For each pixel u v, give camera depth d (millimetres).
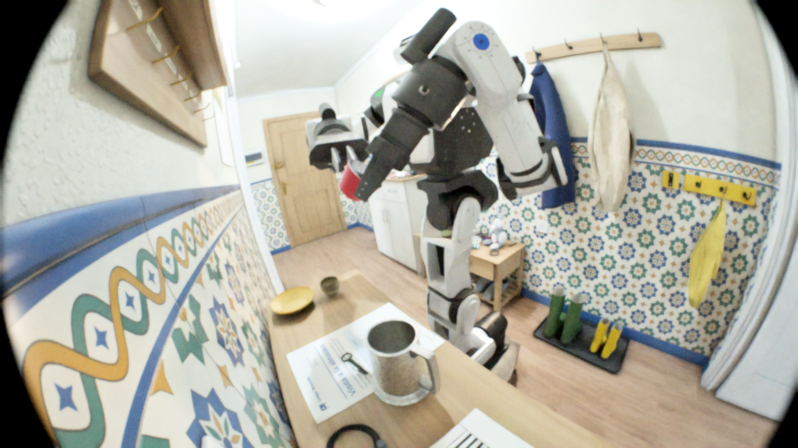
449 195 702
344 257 2981
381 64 2248
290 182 3385
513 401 300
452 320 784
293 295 676
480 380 355
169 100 180
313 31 1578
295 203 3504
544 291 1556
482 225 1896
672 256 758
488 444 219
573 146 1100
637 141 784
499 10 1055
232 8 846
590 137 925
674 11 309
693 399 451
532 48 961
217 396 154
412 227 2147
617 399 721
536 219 1466
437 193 675
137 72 90
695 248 612
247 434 162
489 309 1667
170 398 86
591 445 185
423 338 478
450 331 818
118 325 66
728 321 449
